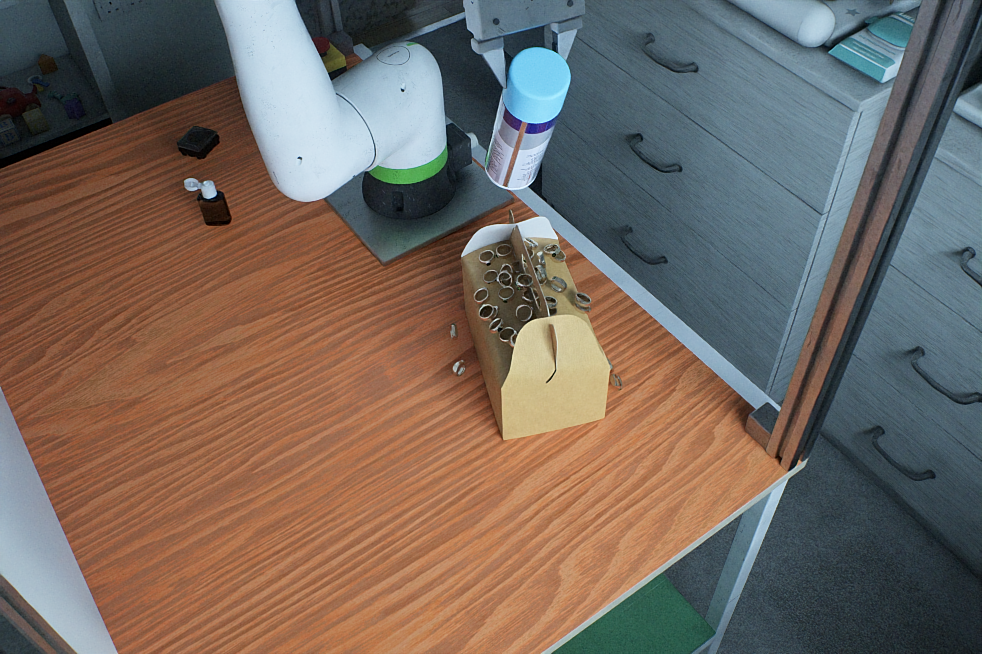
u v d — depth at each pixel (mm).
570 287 1228
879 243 858
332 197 1515
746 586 1852
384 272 1414
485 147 2804
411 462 1187
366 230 1461
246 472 1184
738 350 2073
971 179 1397
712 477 1159
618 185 2192
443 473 1175
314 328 1343
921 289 1598
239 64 1161
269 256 1445
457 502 1147
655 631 1565
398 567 1091
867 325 1754
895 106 770
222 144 1637
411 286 1393
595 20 1973
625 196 2187
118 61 2632
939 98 739
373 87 1292
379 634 1038
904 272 1614
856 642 1768
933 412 1705
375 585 1077
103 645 966
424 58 1343
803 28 1511
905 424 1785
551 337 1106
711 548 1910
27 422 1246
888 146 797
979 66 1641
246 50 1141
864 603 1819
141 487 1173
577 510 1134
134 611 1063
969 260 1482
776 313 1896
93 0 2455
